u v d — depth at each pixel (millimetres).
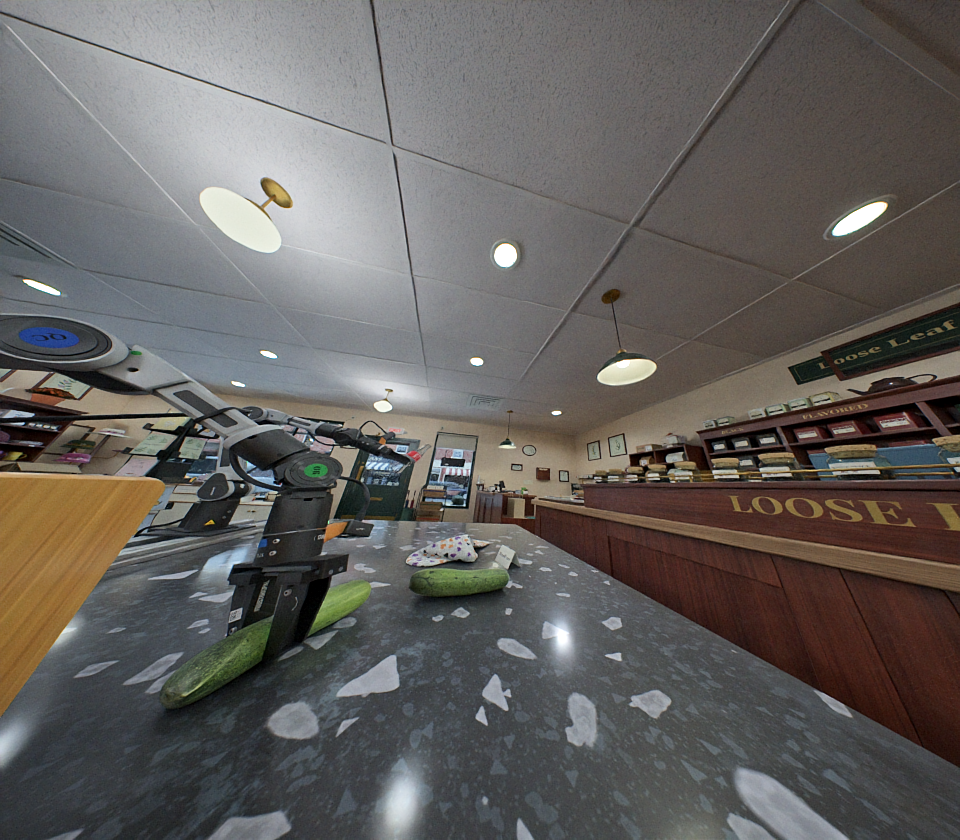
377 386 3281
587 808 119
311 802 115
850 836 114
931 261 1230
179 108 863
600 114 820
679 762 142
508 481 4526
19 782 116
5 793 112
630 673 211
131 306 1946
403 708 166
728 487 463
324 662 203
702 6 631
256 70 772
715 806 123
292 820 108
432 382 3045
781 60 700
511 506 2545
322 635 237
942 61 687
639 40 683
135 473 1220
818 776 139
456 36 693
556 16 655
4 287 1819
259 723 150
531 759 139
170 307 1930
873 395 1451
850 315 1601
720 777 136
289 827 106
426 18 669
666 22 655
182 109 865
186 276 1612
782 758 148
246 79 791
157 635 223
